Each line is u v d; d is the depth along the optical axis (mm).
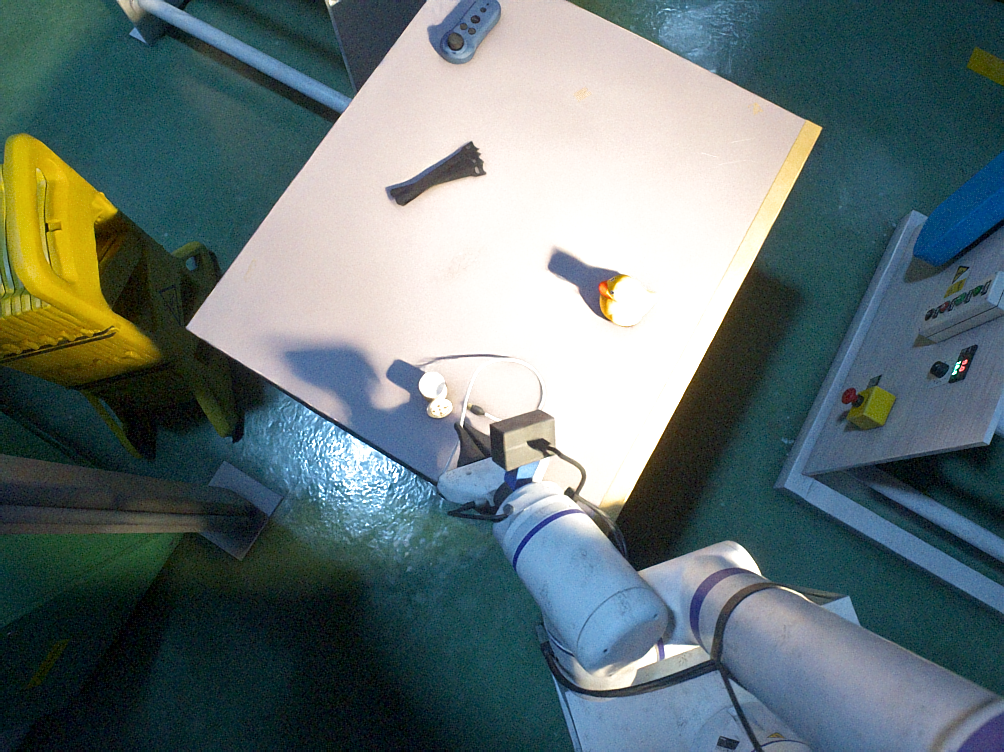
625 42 1092
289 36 1977
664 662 951
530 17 1102
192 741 1528
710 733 900
